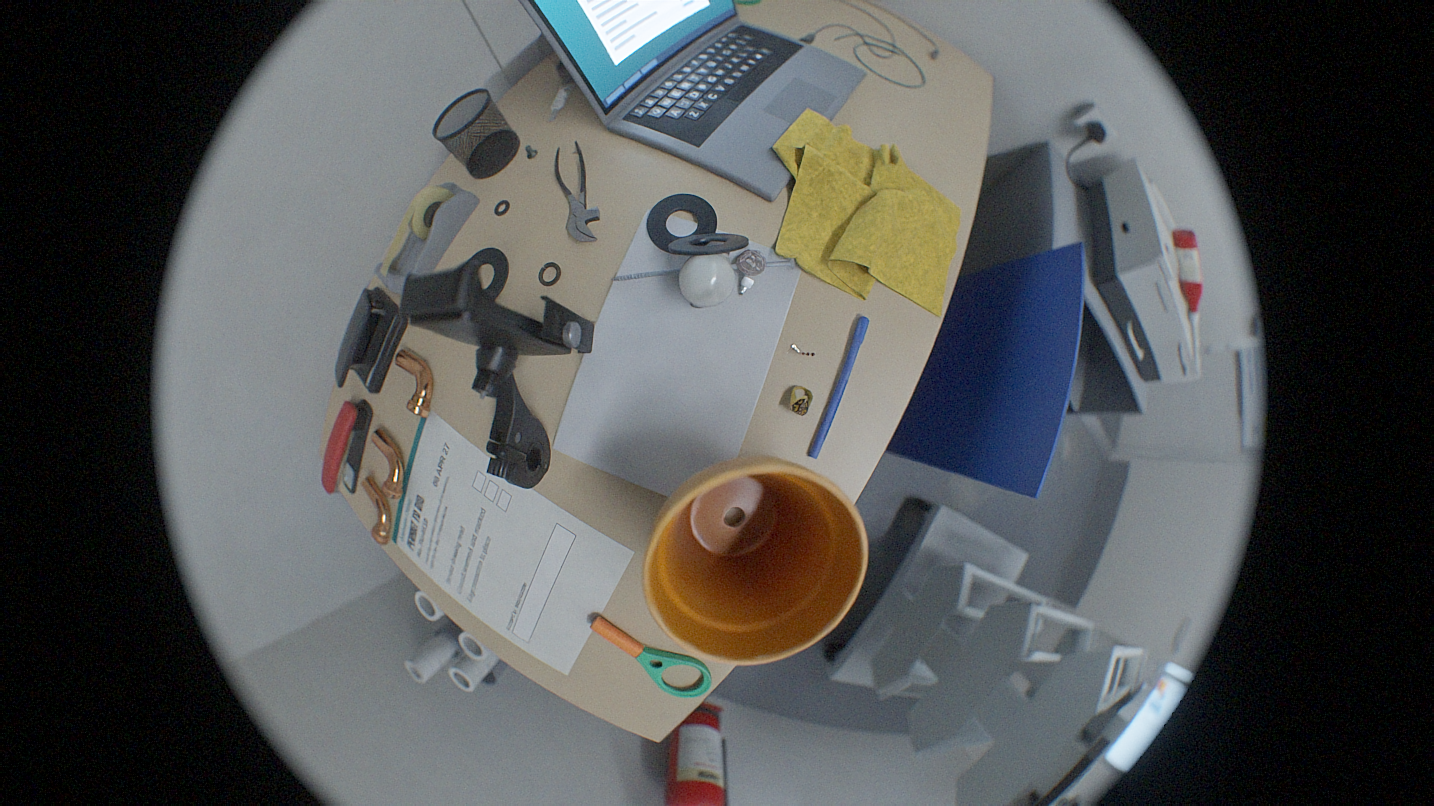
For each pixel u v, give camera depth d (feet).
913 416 1.737
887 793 1.881
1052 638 2.971
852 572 0.649
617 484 1.037
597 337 1.040
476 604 1.008
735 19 1.048
